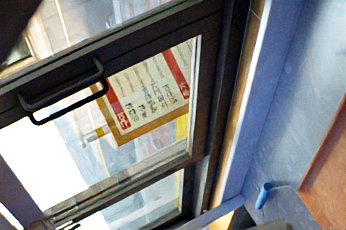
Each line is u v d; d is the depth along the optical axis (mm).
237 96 1132
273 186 1051
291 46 718
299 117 801
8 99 811
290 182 957
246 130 927
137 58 889
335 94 669
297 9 639
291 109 814
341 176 751
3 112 836
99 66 816
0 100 803
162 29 850
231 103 1190
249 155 1063
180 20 852
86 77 864
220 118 1236
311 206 887
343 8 562
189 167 1599
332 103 687
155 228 2001
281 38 687
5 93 794
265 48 690
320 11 608
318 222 877
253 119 898
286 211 1046
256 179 1129
